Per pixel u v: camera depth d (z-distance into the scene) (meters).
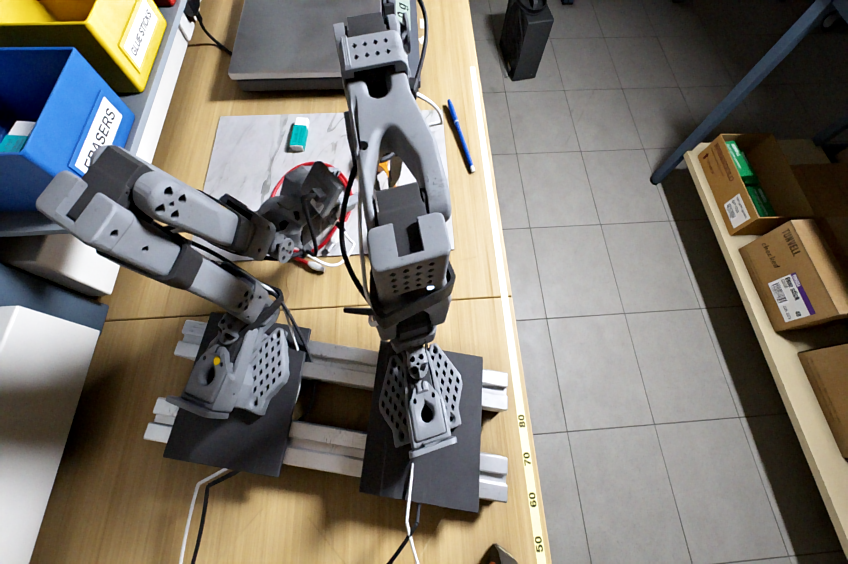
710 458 1.233
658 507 1.172
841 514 0.983
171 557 0.361
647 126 1.814
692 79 1.956
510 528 0.379
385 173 0.547
